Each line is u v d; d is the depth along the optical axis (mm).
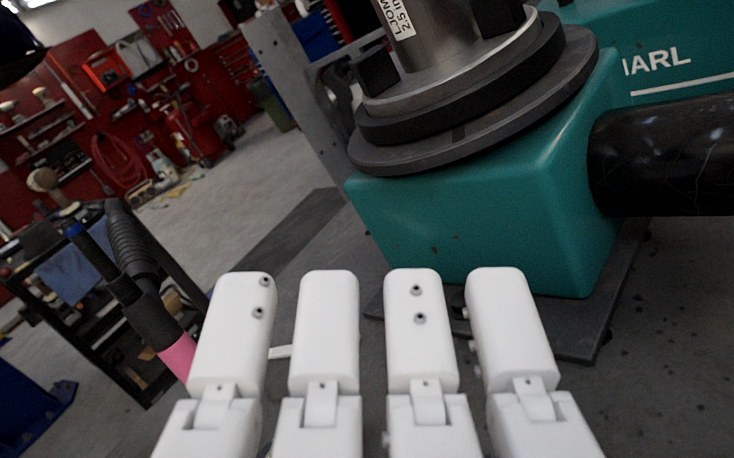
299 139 4919
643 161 288
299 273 583
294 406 88
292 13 5828
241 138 6536
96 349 2466
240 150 5922
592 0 693
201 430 82
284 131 5491
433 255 391
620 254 346
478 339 104
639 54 637
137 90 6387
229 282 110
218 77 7189
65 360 3196
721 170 261
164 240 4341
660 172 283
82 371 2915
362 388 377
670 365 272
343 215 657
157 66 5341
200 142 5777
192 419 87
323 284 109
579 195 308
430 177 335
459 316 373
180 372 308
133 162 6382
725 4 558
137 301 294
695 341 276
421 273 111
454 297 379
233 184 4752
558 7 748
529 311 103
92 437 2249
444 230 361
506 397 90
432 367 93
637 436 250
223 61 7022
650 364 278
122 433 2152
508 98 306
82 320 1950
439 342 97
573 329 314
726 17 564
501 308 104
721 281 298
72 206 1752
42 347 3639
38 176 1667
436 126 305
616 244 356
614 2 639
